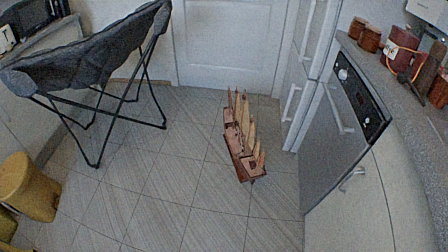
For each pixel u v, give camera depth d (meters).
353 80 0.567
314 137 0.927
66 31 1.140
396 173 0.325
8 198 0.577
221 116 1.587
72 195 1.032
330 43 0.734
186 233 0.948
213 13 1.321
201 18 1.364
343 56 0.650
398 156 0.329
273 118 1.581
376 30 0.442
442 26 0.296
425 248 0.171
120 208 1.018
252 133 0.991
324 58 0.791
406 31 0.341
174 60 1.663
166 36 1.497
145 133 1.447
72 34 1.216
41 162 1.142
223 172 1.228
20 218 0.815
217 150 1.349
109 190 1.095
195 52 1.598
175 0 1.271
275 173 1.221
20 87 0.453
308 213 0.832
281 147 1.371
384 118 0.396
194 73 1.755
